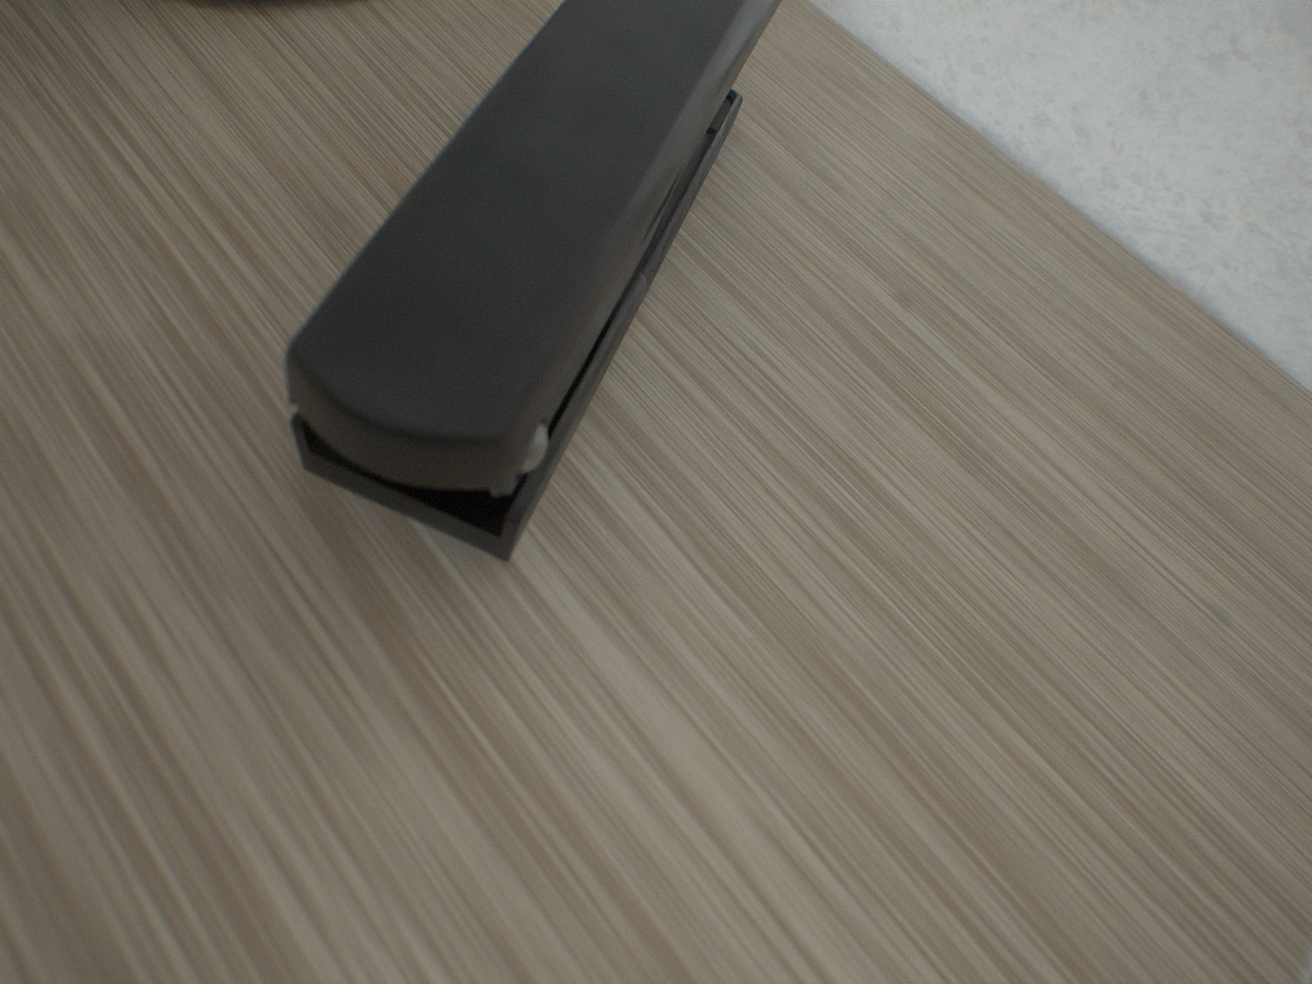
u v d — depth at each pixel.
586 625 0.131
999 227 0.267
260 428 0.133
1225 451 0.228
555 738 0.119
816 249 0.222
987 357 0.217
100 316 0.136
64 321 0.134
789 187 0.238
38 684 0.102
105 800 0.097
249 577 0.118
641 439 0.159
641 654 0.131
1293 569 0.205
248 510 0.124
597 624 0.132
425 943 0.099
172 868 0.095
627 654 0.131
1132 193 0.300
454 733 0.114
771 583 0.148
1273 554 0.206
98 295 0.139
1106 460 0.207
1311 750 0.168
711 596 0.143
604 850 0.112
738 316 0.193
